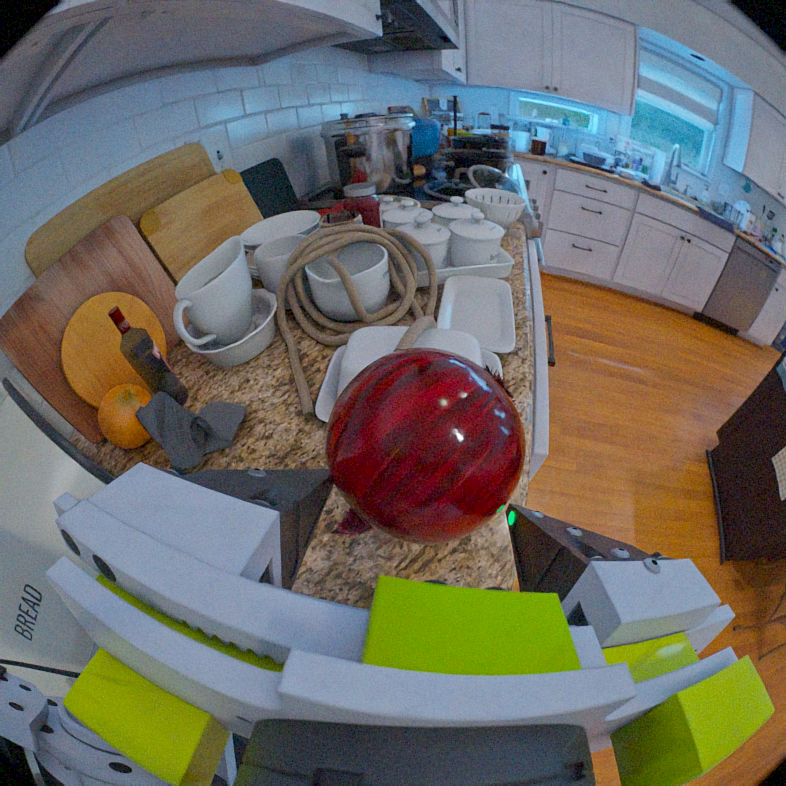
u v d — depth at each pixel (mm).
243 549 52
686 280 1630
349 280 349
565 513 1115
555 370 1572
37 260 207
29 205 165
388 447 95
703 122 916
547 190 1627
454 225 452
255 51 350
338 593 227
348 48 643
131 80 199
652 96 1013
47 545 142
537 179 1584
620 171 1317
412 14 350
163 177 360
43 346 233
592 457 1250
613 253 1762
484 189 596
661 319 1846
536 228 690
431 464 93
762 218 1154
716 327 1806
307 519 93
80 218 251
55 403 254
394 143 627
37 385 228
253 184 595
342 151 584
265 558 59
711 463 1115
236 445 319
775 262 1037
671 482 1118
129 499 53
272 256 452
